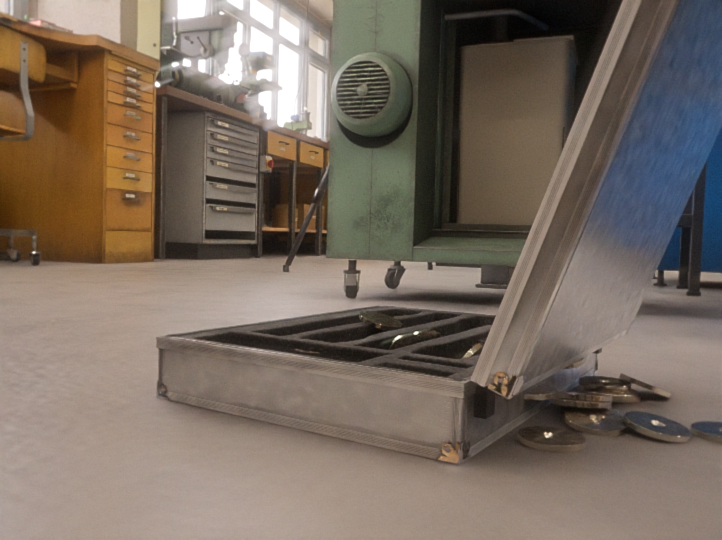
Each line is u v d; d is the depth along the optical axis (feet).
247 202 13.537
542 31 6.213
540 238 1.359
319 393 1.671
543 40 5.334
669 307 5.427
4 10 11.864
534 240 1.366
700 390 2.319
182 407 1.895
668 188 1.944
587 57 6.082
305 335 2.119
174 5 11.268
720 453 1.616
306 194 19.172
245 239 13.981
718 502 1.305
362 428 1.606
